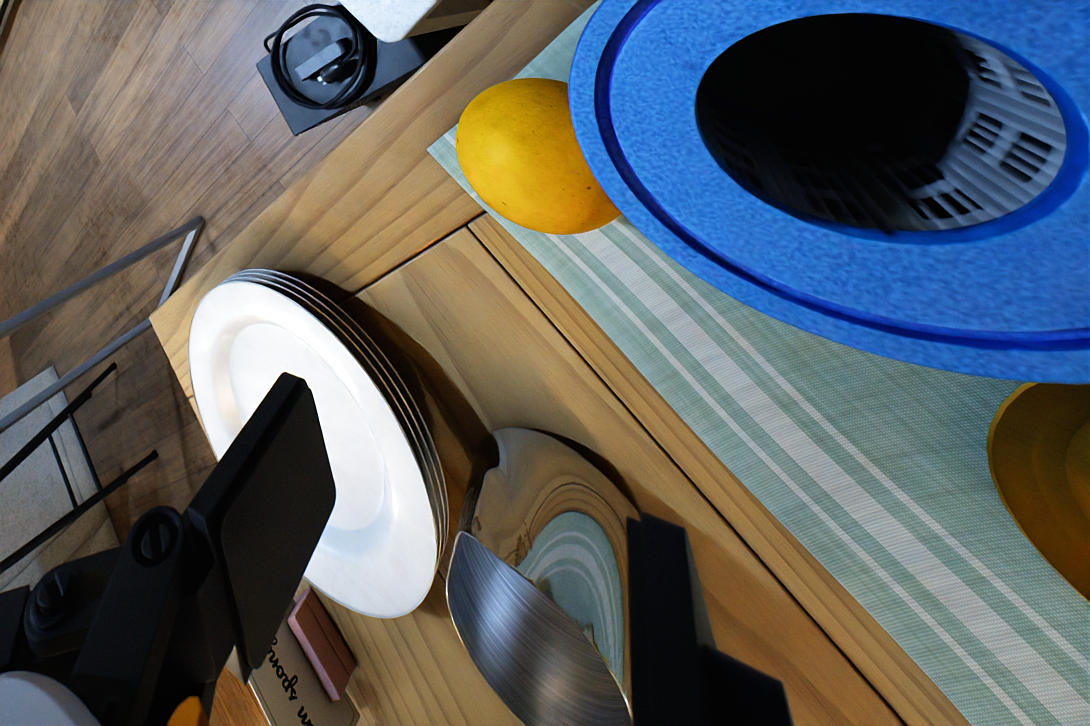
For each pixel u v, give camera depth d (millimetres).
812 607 208
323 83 852
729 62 216
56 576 94
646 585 69
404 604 297
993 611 177
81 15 1989
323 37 863
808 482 206
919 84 167
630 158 140
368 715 366
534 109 216
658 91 134
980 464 177
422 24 674
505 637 240
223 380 411
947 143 140
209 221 1521
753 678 64
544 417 274
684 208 132
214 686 90
